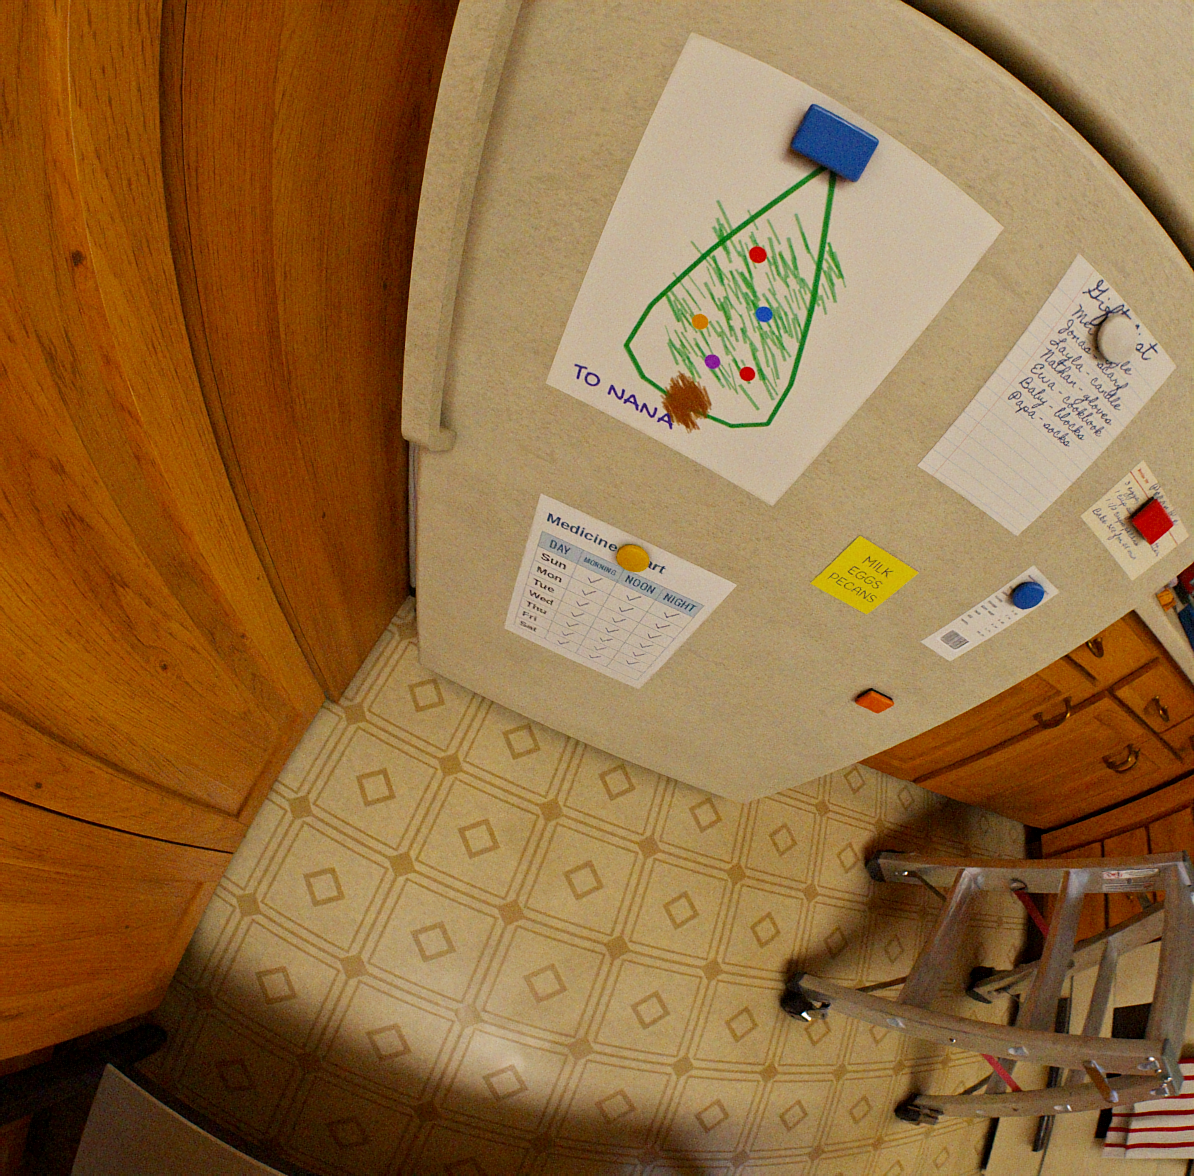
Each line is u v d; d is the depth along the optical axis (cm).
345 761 84.2
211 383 30.0
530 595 60.0
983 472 29.2
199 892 47.4
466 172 22.2
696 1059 64.7
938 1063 65.3
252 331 31.6
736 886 90.8
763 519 40.3
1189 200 8.8
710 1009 72.3
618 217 26.4
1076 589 31.6
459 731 95.6
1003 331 22.0
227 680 45.5
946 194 18.0
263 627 50.0
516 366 37.3
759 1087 61.5
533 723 101.7
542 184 25.9
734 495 39.6
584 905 81.3
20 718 17.7
